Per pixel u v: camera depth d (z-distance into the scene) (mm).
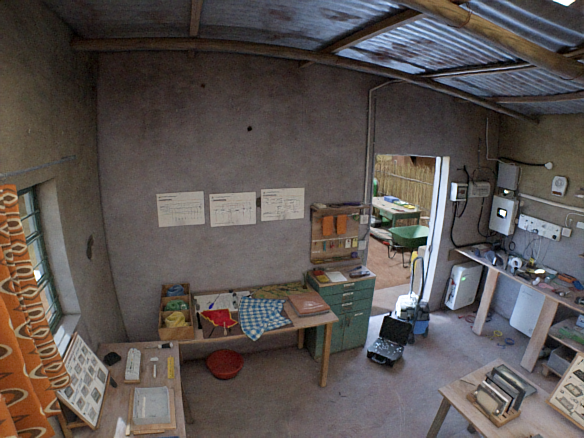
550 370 2418
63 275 1539
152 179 2466
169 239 2637
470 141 3411
